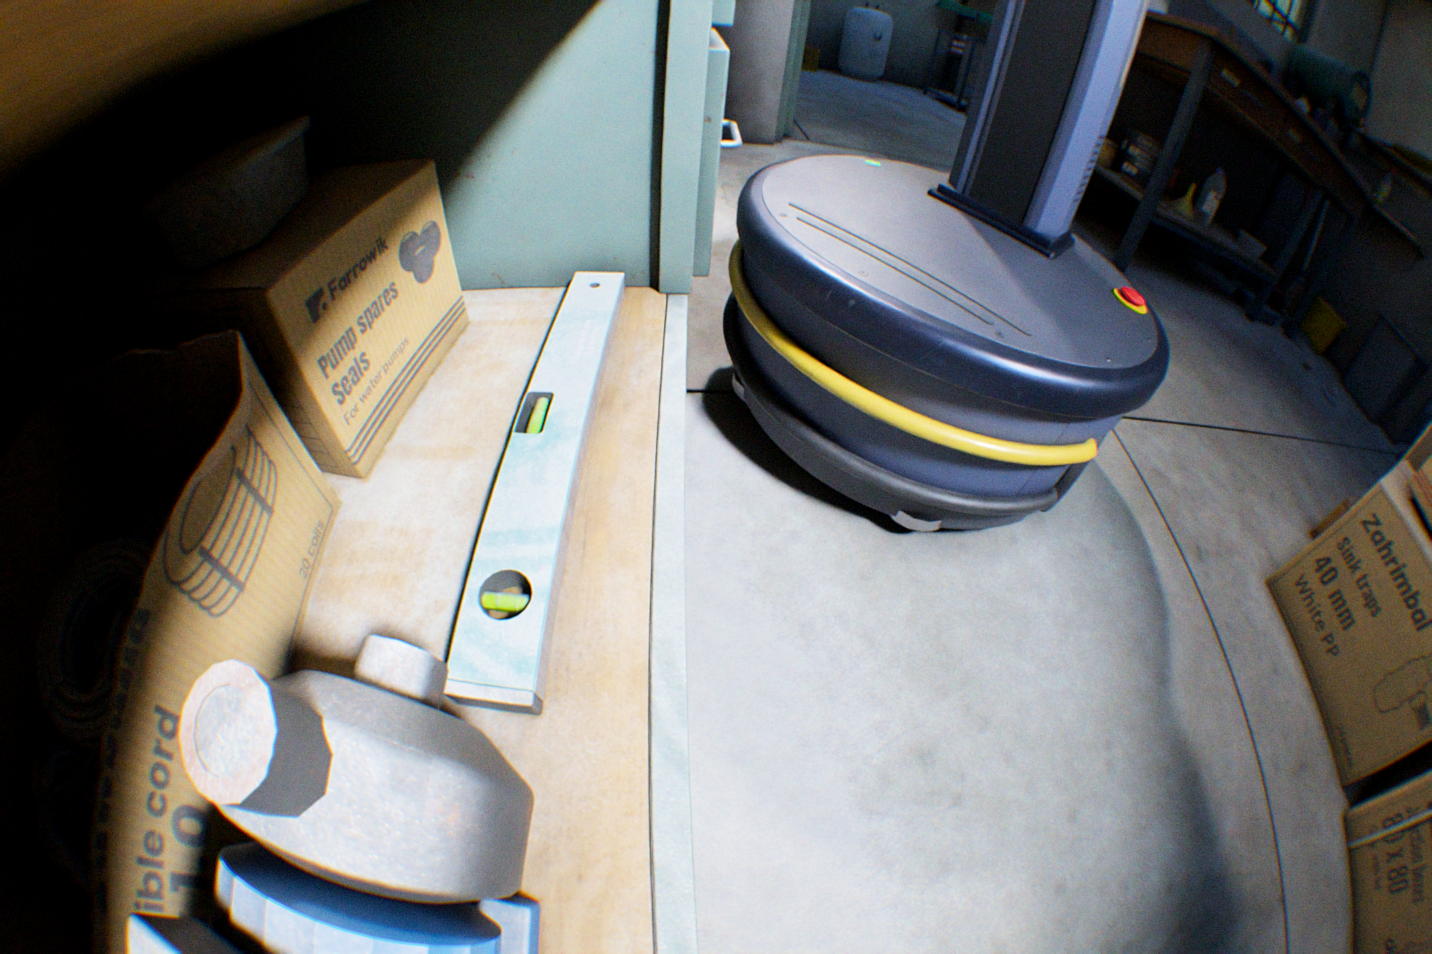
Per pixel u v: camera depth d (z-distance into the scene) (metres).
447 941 0.095
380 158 0.358
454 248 0.447
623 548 0.310
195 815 0.108
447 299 0.398
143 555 0.164
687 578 0.494
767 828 0.347
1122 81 0.366
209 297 0.193
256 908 0.063
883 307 0.369
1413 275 0.828
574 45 0.318
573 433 0.337
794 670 0.442
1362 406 1.195
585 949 0.161
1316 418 0.974
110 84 0.064
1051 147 0.433
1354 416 1.117
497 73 0.325
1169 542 0.577
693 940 0.171
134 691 0.098
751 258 0.462
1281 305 1.667
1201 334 1.112
